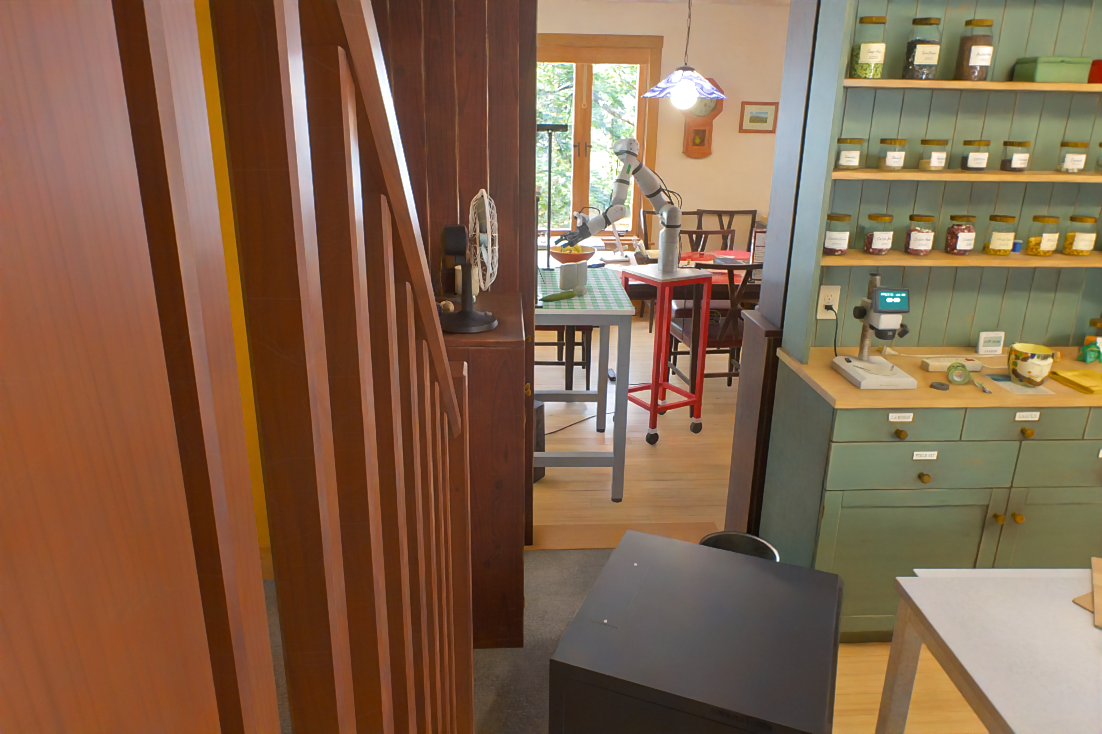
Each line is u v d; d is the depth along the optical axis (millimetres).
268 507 386
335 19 416
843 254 2452
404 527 690
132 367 140
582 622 1843
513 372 2203
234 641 263
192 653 166
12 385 106
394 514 669
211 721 177
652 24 5933
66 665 119
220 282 245
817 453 2337
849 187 2484
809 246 2405
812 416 2374
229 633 261
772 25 5990
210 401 238
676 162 6274
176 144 214
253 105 325
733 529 3082
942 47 2366
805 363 2468
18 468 107
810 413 2389
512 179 2616
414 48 2467
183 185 217
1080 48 2393
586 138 6278
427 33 2456
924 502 2319
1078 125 2468
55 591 116
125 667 137
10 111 106
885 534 2354
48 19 115
